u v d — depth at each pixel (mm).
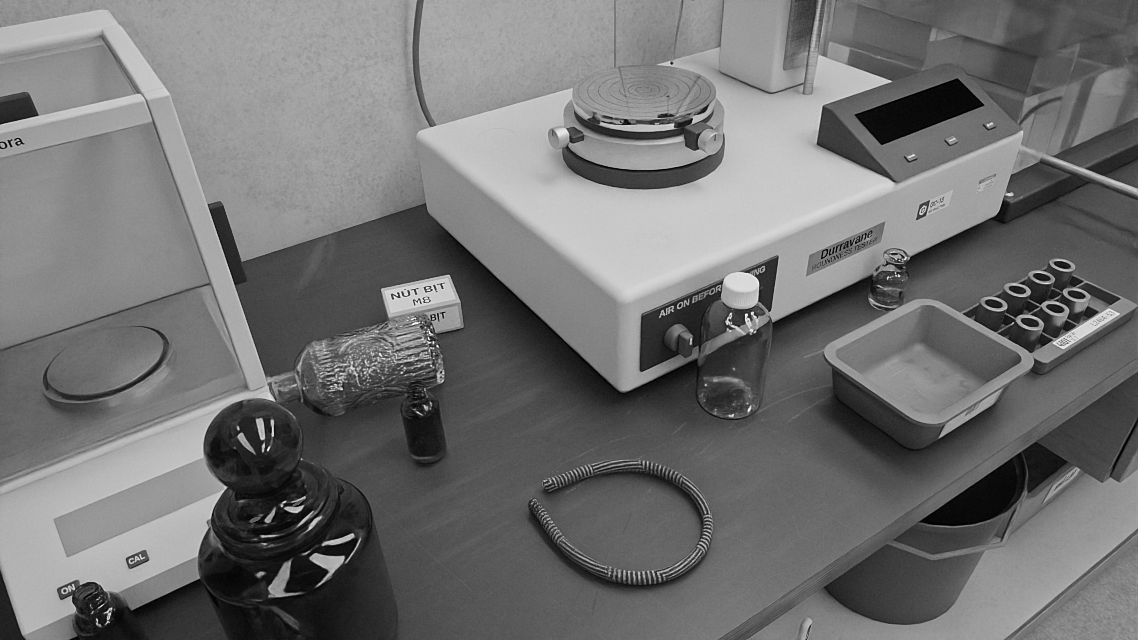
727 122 956
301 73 932
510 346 845
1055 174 1038
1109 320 822
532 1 1046
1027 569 1321
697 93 847
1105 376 779
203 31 855
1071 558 1335
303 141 972
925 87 917
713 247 741
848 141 860
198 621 601
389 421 763
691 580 615
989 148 895
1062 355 787
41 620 563
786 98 1006
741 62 1037
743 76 1043
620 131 815
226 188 949
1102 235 976
